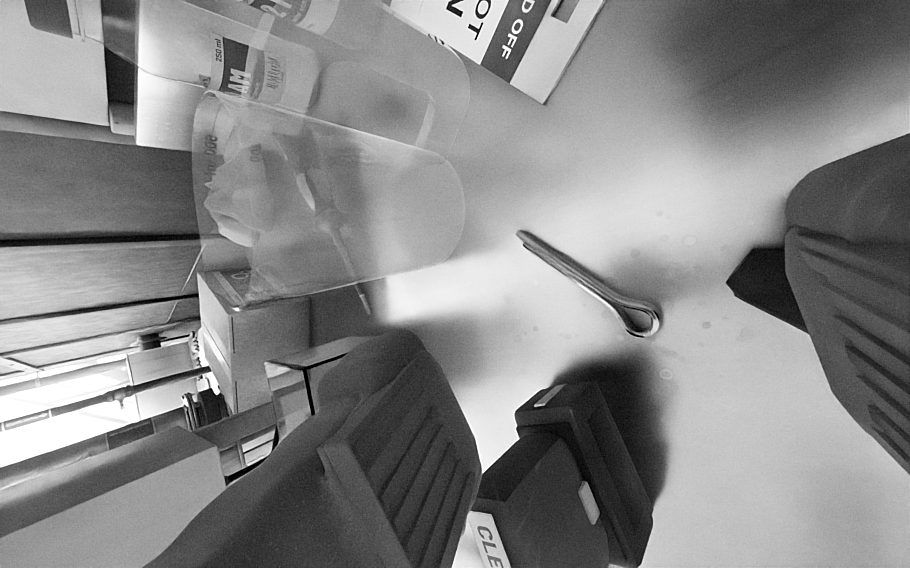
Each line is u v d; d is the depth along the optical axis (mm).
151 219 795
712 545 131
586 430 129
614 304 139
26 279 919
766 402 114
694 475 132
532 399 153
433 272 220
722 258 116
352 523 59
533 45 150
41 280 954
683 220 123
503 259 180
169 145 458
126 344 2482
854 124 93
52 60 340
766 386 113
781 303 95
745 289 101
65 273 954
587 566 105
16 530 360
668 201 125
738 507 123
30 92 366
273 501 54
